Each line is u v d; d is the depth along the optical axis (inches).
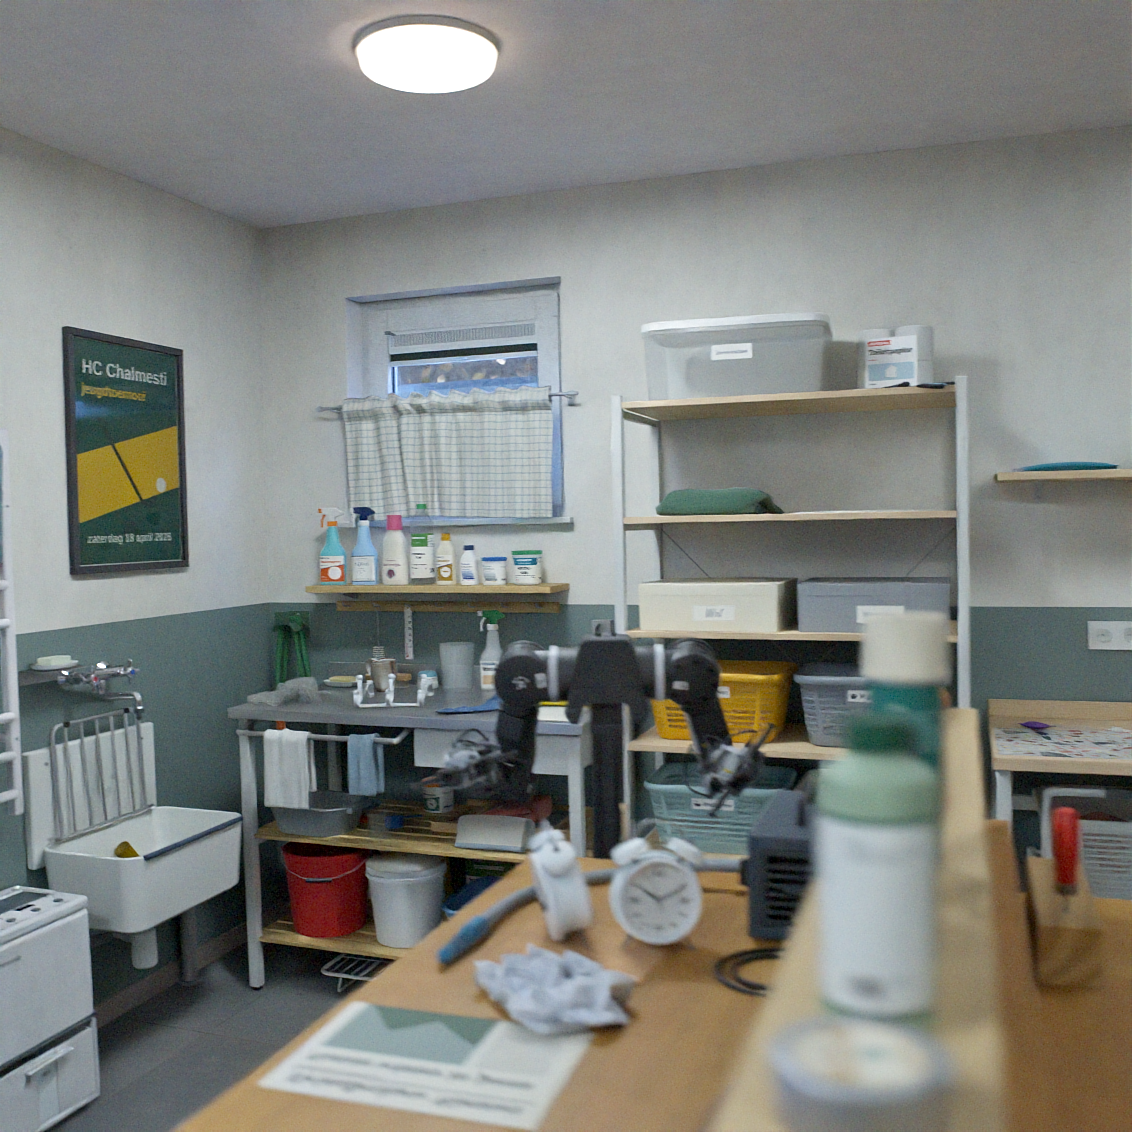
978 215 125.65
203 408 145.66
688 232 136.89
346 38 95.92
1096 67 104.20
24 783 116.44
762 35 97.02
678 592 122.87
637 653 79.27
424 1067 43.98
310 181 136.18
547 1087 42.24
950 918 30.04
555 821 136.65
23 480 117.11
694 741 81.35
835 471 132.34
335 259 153.42
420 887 131.81
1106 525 122.71
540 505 142.48
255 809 136.13
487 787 77.32
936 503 128.68
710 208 135.84
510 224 144.61
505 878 67.82
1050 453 124.32
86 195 125.56
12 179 115.40
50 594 120.64
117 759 128.57
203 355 145.64
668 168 134.26
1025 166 123.72
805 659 134.53
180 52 97.59
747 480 135.89
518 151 127.01
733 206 134.90
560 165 132.38
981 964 26.85
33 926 101.35
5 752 110.42
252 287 155.82
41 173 119.17
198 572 144.61
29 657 117.77
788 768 131.50
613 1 90.12
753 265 134.43
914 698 33.30
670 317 138.14
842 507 132.26
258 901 136.46
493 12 91.68
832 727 119.22
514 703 79.77
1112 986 49.81
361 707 133.21
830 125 120.00
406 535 151.65
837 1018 21.39
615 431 122.82
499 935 58.35
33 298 118.31
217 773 147.99
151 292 136.07
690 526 138.51
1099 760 102.92
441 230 147.90
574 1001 47.57
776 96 111.44
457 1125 39.63
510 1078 43.00
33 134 116.52
